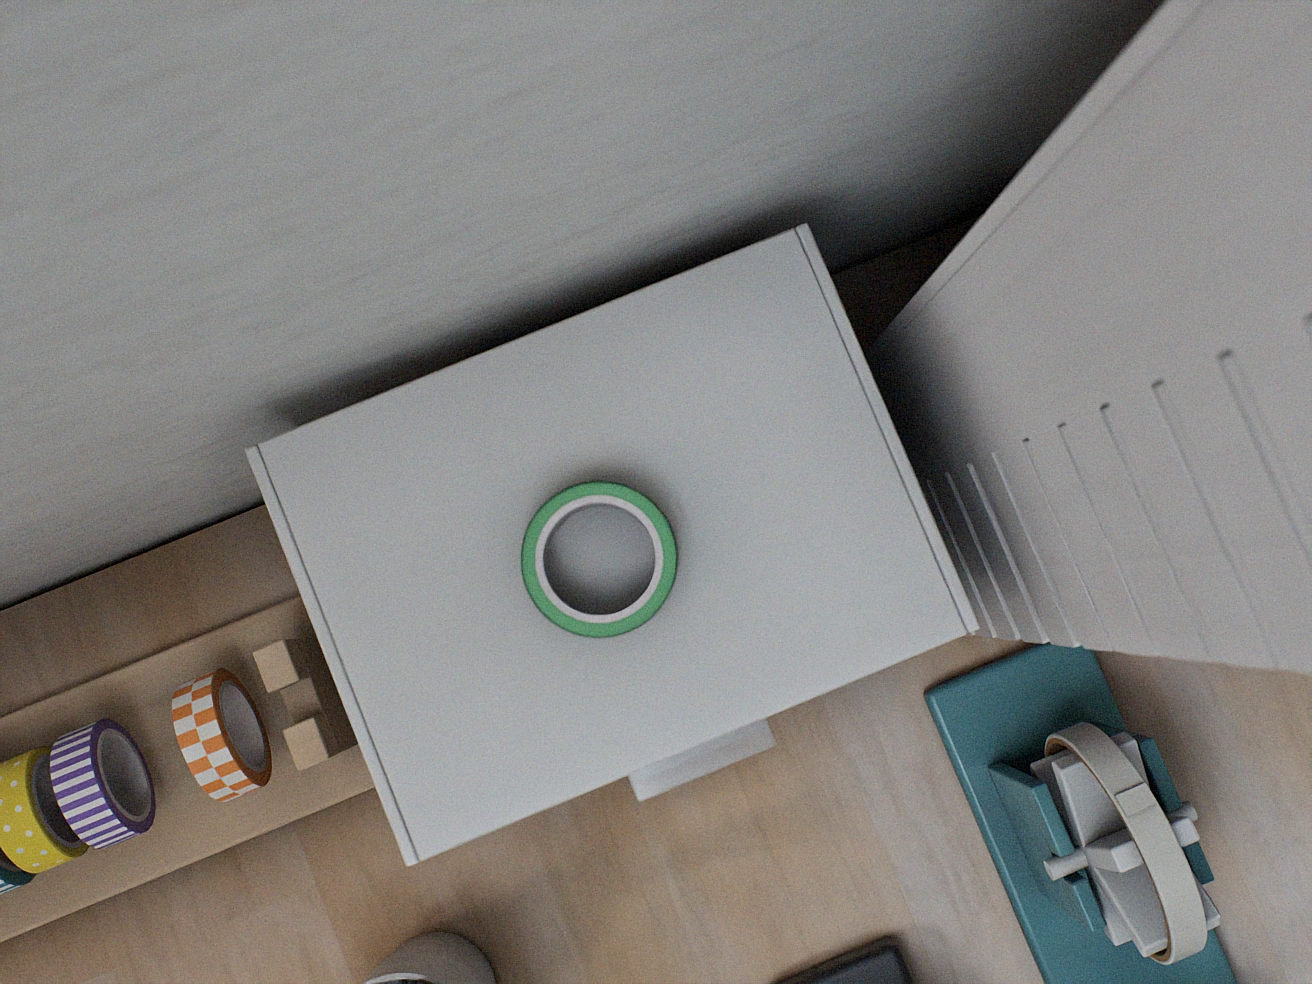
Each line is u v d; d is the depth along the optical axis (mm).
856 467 363
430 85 221
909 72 318
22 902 479
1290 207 180
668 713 357
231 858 492
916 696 499
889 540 361
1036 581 368
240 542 502
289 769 483
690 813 495
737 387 364
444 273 326
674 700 357
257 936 490
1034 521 348
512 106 243
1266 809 496
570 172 291
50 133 188
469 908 491
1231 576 245
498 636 358
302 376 365
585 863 493
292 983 489
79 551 472
